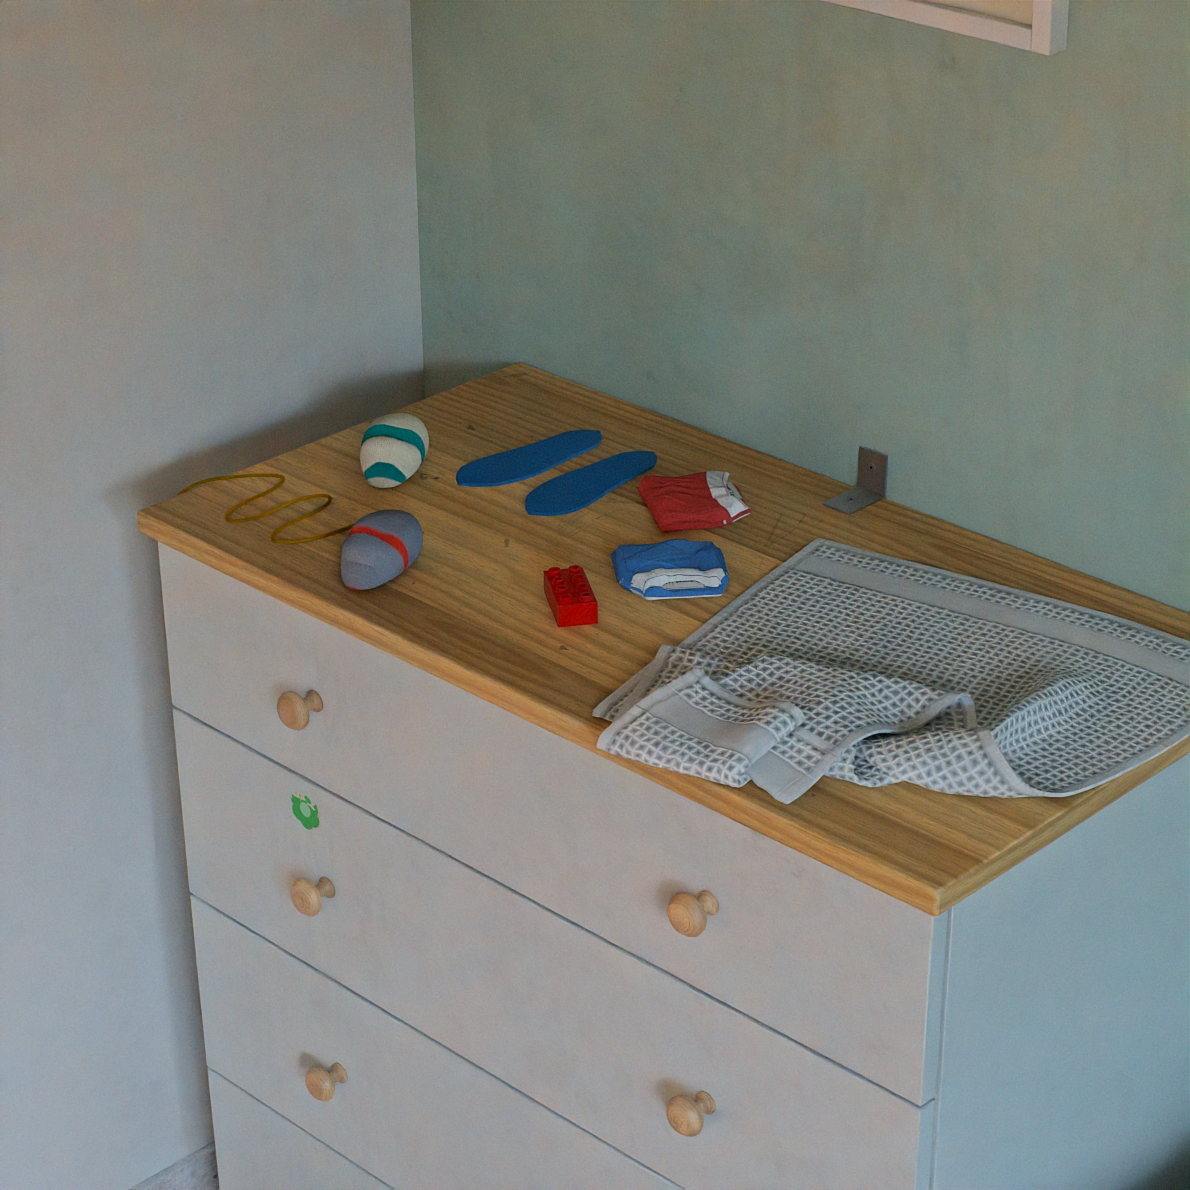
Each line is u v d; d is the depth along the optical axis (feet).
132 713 8.821
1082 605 7.379
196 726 8.181
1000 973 6.559
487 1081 7.742
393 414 8.188
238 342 8.644
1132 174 6.999
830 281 7.854
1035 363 7.434
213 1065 8.809
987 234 7.398
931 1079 6.500
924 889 6.194
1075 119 7.065
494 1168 7.870
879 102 7.503
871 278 7.742
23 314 8.014
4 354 8.012
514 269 8.777
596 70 8.220
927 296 7.621
